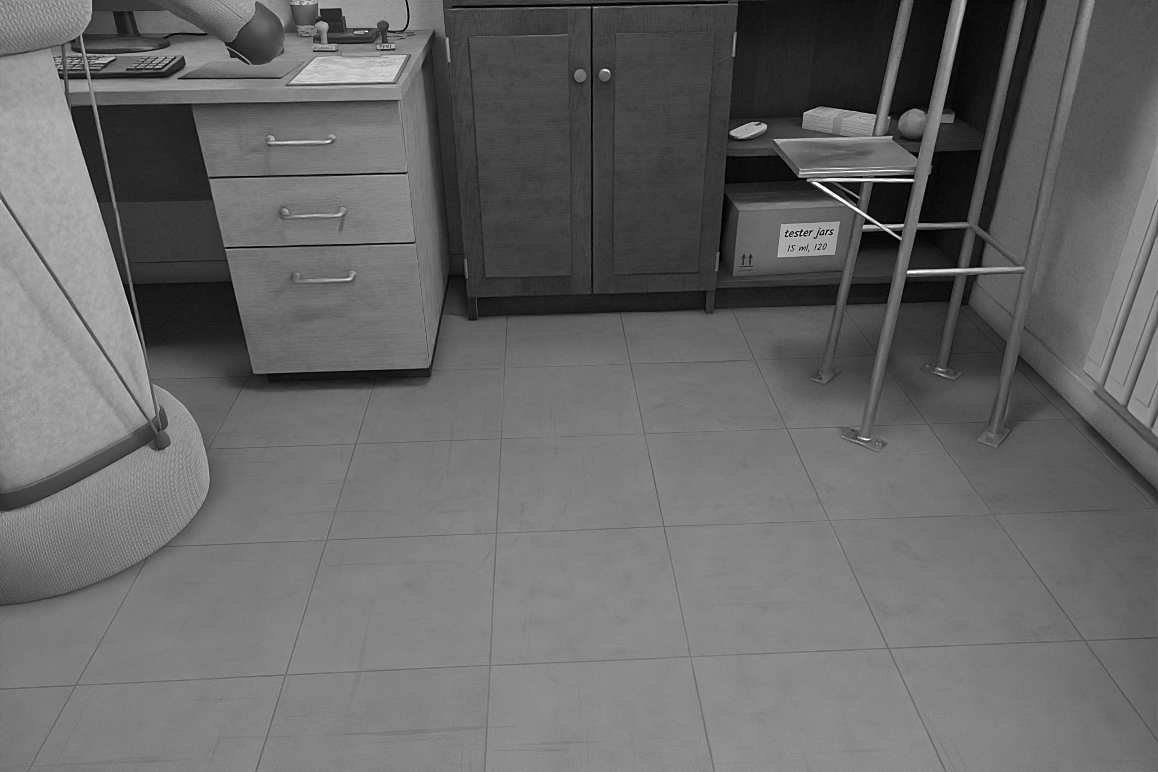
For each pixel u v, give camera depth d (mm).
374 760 1276
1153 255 1649
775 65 2508
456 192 2676
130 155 2461
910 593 1557
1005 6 2274
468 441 1985
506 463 1910
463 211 2330
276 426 2047
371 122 1842
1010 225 2352
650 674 1406
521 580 1594
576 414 2079
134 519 1614
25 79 1330
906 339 2390
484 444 1974
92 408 1559
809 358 2304
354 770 1262
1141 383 1693
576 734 1310
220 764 1274
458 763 1270
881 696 1365
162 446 1659
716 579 1592
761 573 1604
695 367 2269
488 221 2343
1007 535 1689
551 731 1315
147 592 1579
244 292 2024
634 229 2374
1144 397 1686
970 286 2538
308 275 2010
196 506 1768
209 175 1882
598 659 1433
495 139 2233
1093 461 1895
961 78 2517
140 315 2569
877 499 1788
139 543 1635
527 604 1542
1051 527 1708
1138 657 1429
